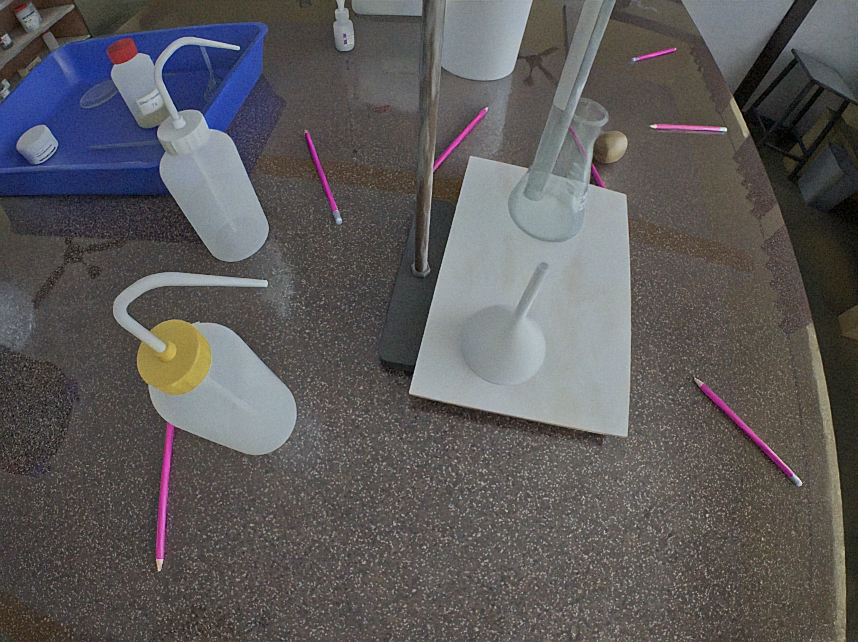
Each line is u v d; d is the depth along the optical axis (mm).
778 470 367
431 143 256
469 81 594
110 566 279
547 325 386
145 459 325
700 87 681
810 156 1830
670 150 571
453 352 367
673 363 412
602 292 408
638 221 495
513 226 434
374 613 293
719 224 512
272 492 328
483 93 582
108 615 260
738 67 1918
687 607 306
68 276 396
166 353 201
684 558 326
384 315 409
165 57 239
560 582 314
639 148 562
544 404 353
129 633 257
